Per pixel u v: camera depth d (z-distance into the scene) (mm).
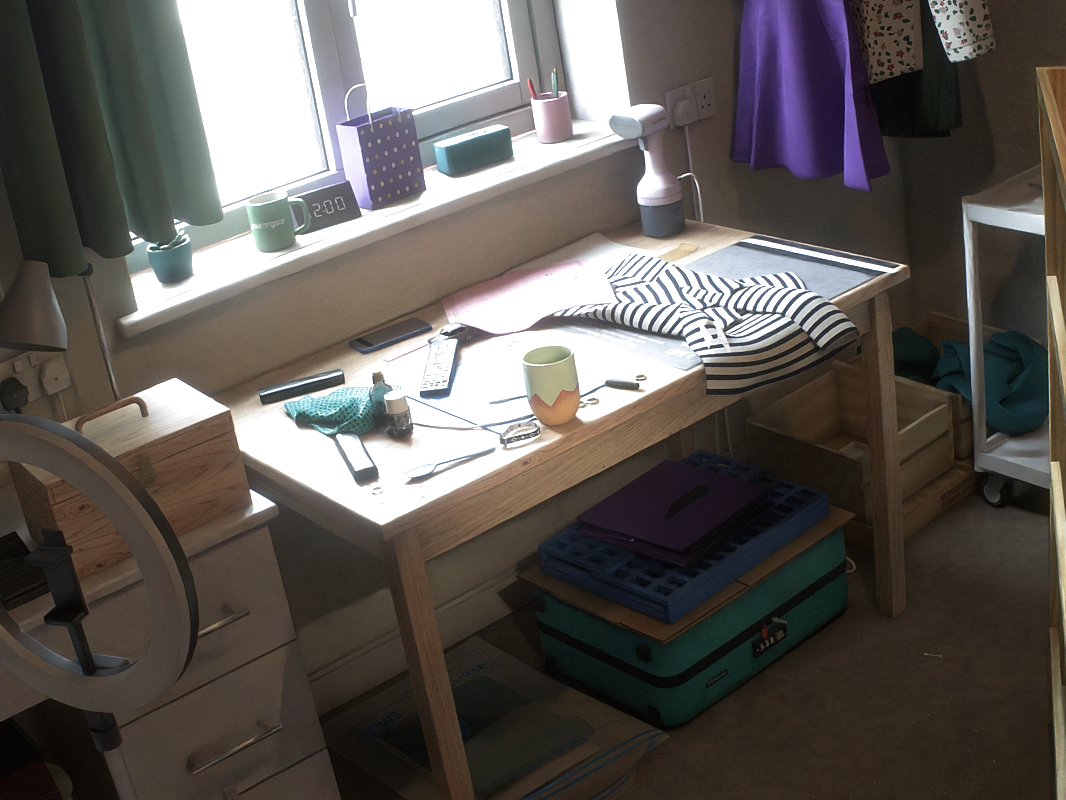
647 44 3268
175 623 1275
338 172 3110
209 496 2291
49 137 2313
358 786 2860
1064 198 1734
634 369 2560
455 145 3126
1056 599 2569
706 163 3455
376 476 2337
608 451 2488
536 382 2364
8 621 1393
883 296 2829
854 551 3363
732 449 3711
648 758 2805
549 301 2901
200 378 2779
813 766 2698
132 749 2267
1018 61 3478
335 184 2965
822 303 2646
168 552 1253
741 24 3429
